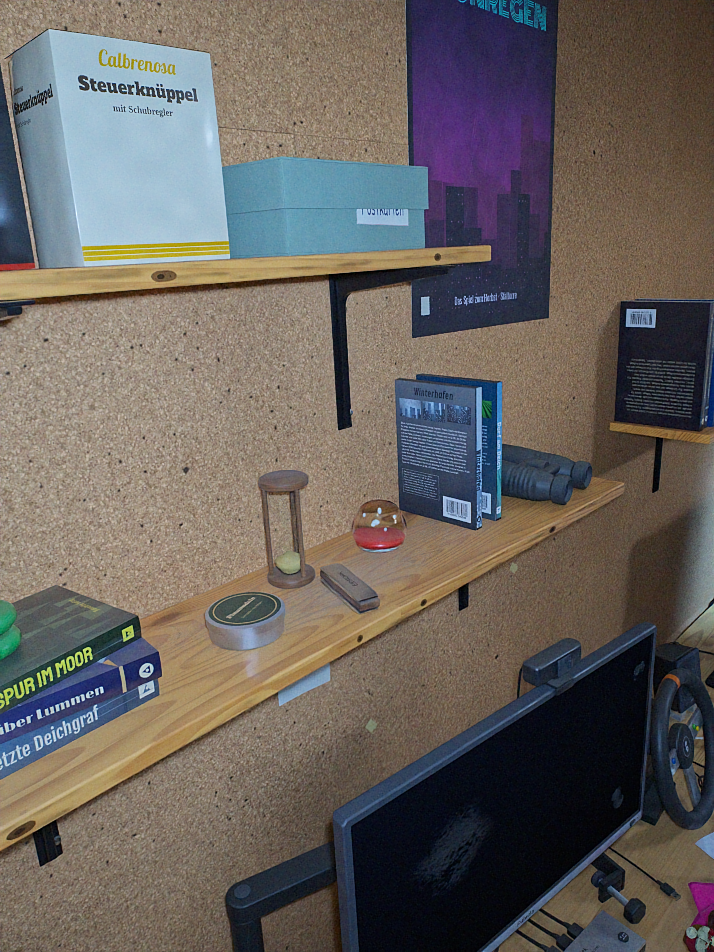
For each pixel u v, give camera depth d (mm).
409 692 1160
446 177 1008
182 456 784
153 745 577
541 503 1058
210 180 611
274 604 737
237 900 867
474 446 937
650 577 1815
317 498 940
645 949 1135
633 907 1168
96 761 559
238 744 915
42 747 564
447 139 996
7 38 597
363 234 726
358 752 1093
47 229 594
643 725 1038
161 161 580
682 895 1225
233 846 939
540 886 944
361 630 736
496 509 995
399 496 1053
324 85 835
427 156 973
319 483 938
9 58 600
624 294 1454
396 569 866
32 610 646
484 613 1282
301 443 904
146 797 827
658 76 1400
